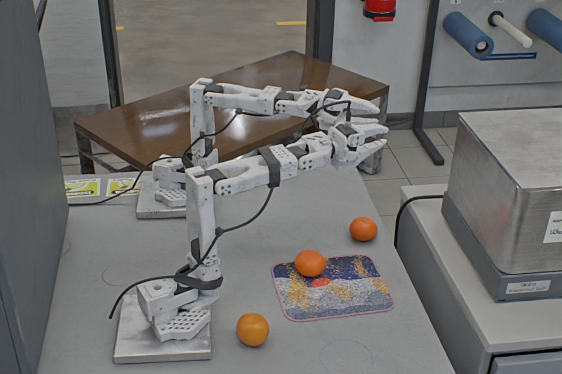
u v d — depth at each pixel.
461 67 3.537
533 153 1.086
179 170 1.380
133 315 1.108
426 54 3.444
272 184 1.033
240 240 1.319
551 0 3.413
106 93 3.255
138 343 1.055
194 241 1.061
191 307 1.095
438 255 1.228
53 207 1.215
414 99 3.627
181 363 1.047
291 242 1.316
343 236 1.336
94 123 2.711
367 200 1.448
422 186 1.422
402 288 1.207
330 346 1.084
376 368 1.046
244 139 2.619
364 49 3.440
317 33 3.361
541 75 3.627
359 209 1.418
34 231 1.055
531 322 1.080
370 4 3.175
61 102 3.232
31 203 1.046
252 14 5.353
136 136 2.624
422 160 3.426
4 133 0.914
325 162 1.064
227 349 1.074
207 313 1.089
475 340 1.089
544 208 1.019
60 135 3.316
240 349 1.075
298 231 1.348
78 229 1.340
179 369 1.037
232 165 1.034
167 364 1.045
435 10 3.329
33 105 1.104
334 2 3.280
